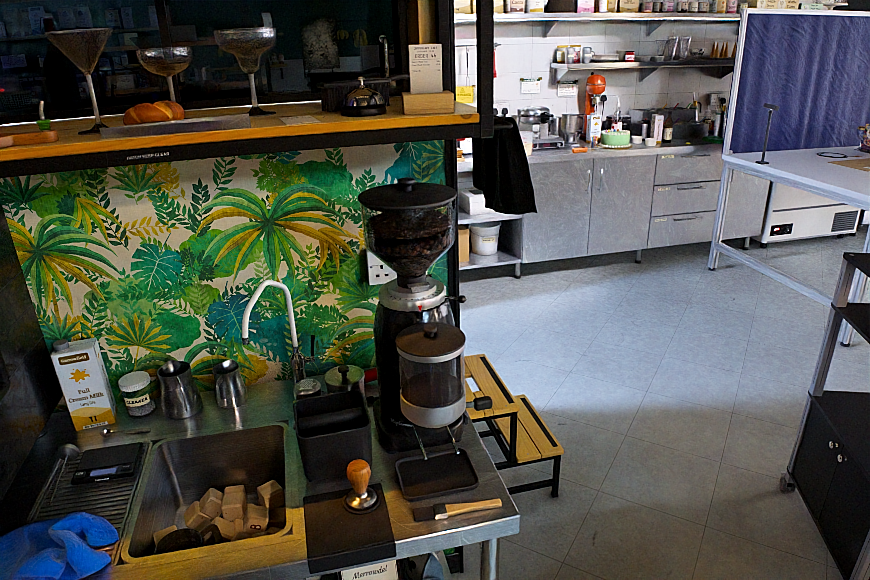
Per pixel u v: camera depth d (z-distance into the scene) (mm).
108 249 1289
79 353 1250
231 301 1404
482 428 2669
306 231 1383
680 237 4429
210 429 1305
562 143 4117
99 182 1232
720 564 1916
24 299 1201
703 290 3996
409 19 1334
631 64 4238
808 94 3993
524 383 3003
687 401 2799
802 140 4129
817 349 3199
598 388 2935
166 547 1099
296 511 1067
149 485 1161
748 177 4371
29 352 1193
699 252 4689
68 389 1268
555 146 4113
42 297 1293
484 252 4296
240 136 960
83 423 1308
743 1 4542
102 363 1316
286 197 1342
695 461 2400
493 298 3990
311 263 1416
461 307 3874
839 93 4043
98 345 1305
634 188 4172
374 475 1154
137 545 1038
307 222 1376
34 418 1177
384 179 1380
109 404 1315
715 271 4306
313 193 1353
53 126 1160
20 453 1100
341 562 977
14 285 1164
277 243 1377
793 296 3856
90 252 1282
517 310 3804
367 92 1047
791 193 4507
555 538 2060
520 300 3946
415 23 1281
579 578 1897
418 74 1053
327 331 1495
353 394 1237
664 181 4209
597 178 4073
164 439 1275
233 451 1319
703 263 4463
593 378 3022
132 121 957
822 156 3901
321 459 1118
